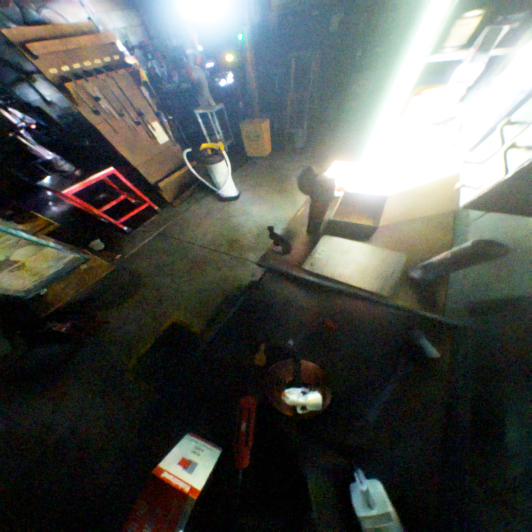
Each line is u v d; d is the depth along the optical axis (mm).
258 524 224
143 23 3512
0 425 1095
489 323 339
